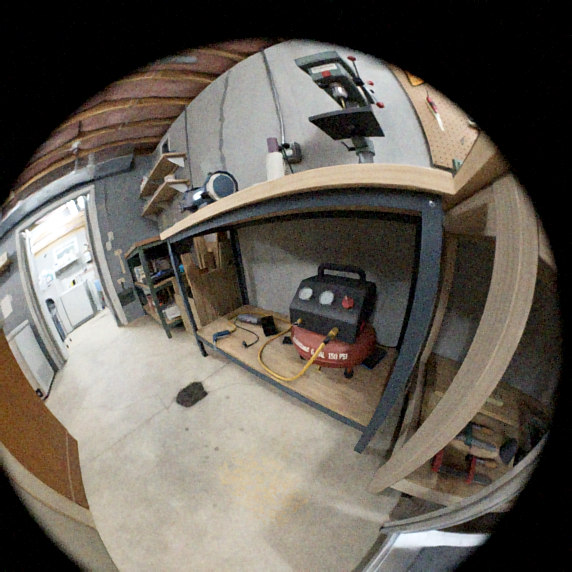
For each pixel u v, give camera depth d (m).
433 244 0.188
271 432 0.725
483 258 0.295
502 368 0.087
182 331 1.627
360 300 0.501
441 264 0.459
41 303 0.994
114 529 0.248
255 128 0.579
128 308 2.059
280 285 1.117
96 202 1.146
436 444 0.197
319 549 0.288
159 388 1.010
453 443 0.288
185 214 1.424
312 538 0.331
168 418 0.815
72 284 2.533
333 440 0.647
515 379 0.250
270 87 0.315
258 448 0.665
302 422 0.747
